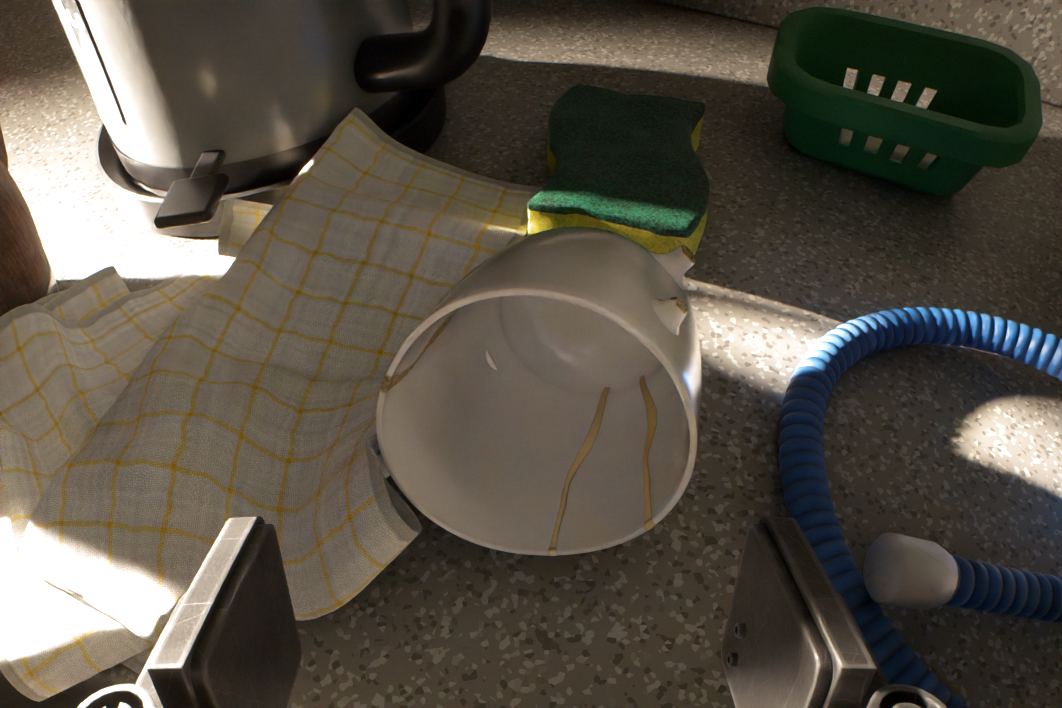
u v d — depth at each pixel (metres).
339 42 0.224
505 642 0.223
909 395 0.251
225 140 0.240
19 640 0.208
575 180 0.250
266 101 0.229
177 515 0.203
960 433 0.247
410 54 0.221
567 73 0.317
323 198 0.242
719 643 0.222
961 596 0.198
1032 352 0.237
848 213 0.284
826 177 0.292
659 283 0.171
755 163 0.293
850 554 0.216
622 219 0.246
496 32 0.333
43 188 0.301
